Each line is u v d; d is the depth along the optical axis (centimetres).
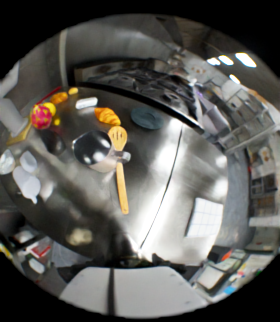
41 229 13.1
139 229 23.0
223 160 46.5
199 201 29.8
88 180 23.9
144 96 41.2
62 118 26.9
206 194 33.7
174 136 38.3
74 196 21.3
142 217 24.5
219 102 189.0
